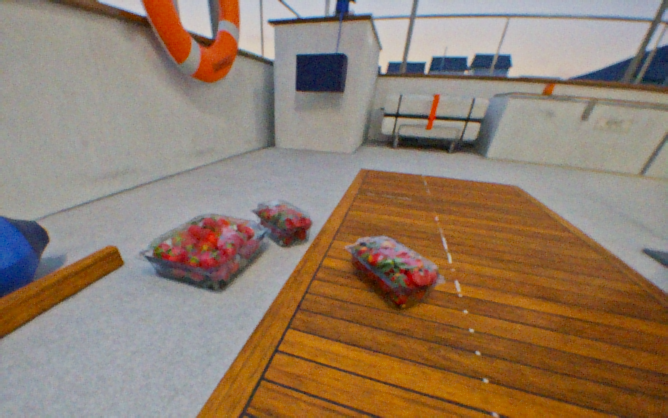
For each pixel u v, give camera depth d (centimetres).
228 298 49.8
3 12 62.1
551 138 189.4
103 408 31.3
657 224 92.5
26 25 67.0
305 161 168.8
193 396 33.1
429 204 100.5
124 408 31.4
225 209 90.4
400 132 221.5
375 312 47.2
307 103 189.9
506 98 190.5
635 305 50.6
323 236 73.5
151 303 48.0
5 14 62.5
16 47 66.4
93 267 52.0
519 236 77.5
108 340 40.3
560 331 44.0
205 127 145.5
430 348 40.4
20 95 69.8
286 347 40.0
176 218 82.8
